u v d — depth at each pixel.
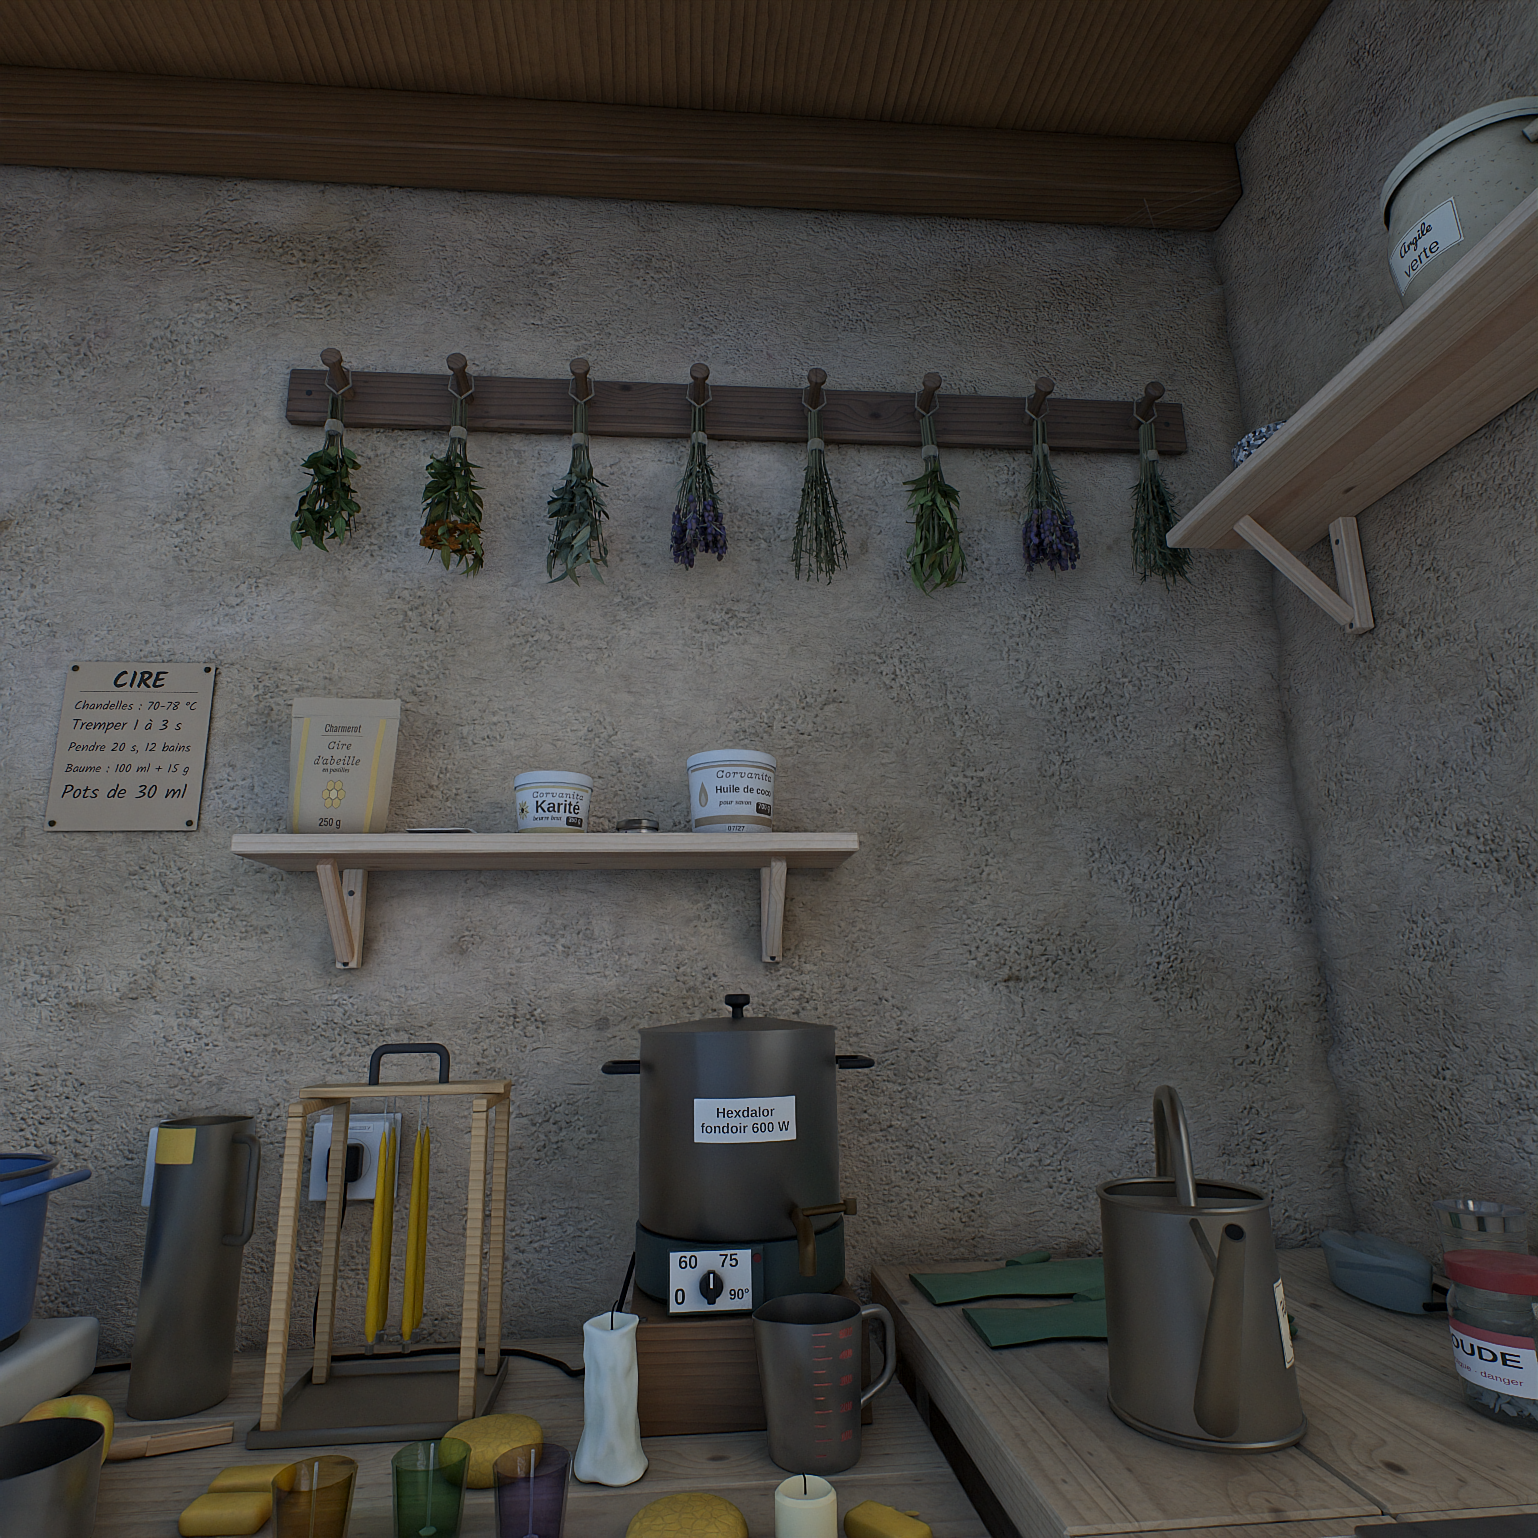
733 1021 1.013
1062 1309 0.957
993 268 1.536
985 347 1.499
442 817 1.258
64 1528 0.673
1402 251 0.938
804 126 1.442
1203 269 1.574
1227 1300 0.598
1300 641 1.385
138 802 1.220
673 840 1.111
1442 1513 0.599
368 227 1.462
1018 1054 1.259
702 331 1.467
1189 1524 0.596
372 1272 0.937
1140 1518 0.599
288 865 1.167
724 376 1.441
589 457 1.390
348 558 1.336
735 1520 0.668
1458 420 1.033
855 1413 0.809
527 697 1.303
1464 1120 1.081
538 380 1.385
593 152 1.399
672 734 1.322
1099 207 1.508
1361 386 0.971
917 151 1.450
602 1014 1.224
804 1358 0.801
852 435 1.410
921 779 1.334
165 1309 0.930
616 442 1.398
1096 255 1.568
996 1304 1.013
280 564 1.332
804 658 1.364
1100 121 1.468
